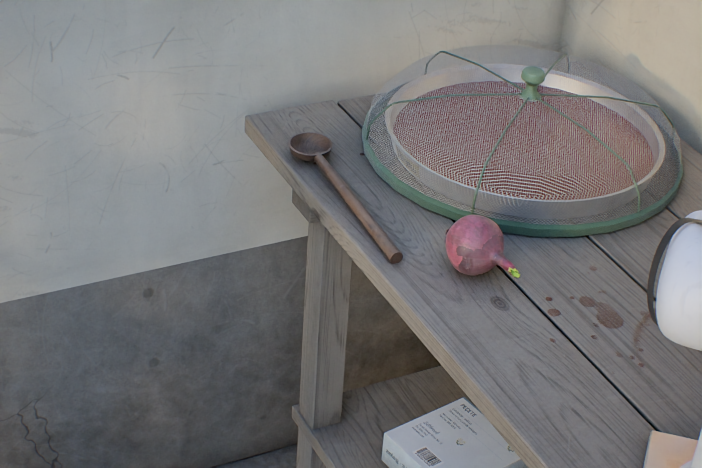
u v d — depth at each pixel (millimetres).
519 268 1678
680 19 1963
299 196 1833
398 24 2097
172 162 2044
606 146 1784
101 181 2005
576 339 1564
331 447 2062
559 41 2262
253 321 2284
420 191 1813
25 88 1867
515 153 1889
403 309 1613
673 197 1836
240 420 2391
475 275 1658
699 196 1851
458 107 1992
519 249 1713
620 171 1755
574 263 1694
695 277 1049
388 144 1821
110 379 2210
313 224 1922
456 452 1986
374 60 2113
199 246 2150
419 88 1893
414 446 1992
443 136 1788
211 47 1969
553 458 1391
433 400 2168
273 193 2161
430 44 2145
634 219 1768
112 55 1903
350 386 2470
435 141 1902
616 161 1889
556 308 1612
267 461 2444
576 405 1464
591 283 1660
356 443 2073
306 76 2072
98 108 1937
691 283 1049
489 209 1775
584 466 1383
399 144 1845
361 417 2124
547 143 1919
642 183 1813
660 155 1867
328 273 1939
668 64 2012
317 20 2027
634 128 1837
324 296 1958
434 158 1863
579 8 2190
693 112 1982
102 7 1855
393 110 1937
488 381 1490
